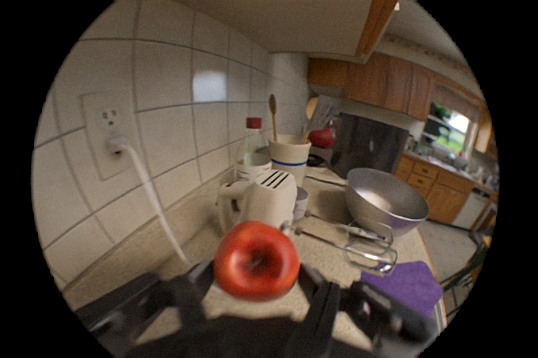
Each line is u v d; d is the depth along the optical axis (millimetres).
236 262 91
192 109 240
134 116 148
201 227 327
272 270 90
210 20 179
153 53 131
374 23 131
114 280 128
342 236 323
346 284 215
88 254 102
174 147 230
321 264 260
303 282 96
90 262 103
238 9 160
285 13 171
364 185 432
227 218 276
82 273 85
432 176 1210
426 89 1014
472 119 795
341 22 165
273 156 434
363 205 277
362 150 478
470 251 739
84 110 80
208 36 197
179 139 235
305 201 337
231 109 344
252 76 377
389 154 432
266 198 167
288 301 196
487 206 689
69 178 81
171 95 191
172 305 57
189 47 178
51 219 56
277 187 170
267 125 566
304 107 1136
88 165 103
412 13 403
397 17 572
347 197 349
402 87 1187
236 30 246
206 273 89
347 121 502
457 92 841
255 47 337
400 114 1518
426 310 107
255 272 92
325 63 901
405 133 392
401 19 567
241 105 376
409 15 450
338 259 267
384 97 1381
